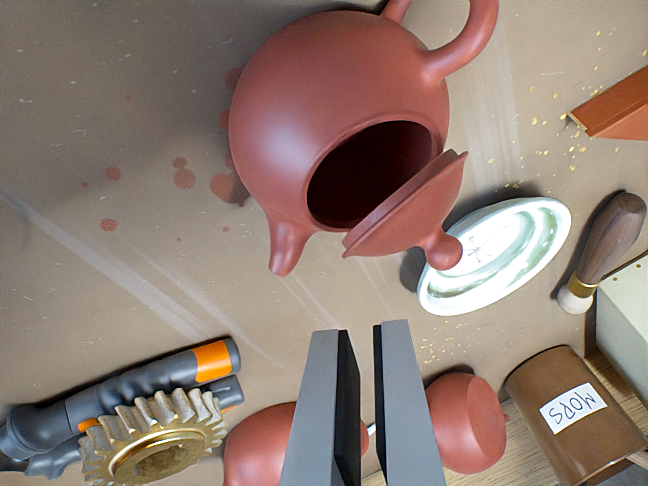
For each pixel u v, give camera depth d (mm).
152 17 185
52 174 213
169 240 261
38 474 323
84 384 317
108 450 291
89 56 186
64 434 306
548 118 302
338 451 109
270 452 400
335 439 111
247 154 197
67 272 251
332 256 318
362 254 188
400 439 106
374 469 646
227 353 323
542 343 554
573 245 424
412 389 115
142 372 312
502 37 248
